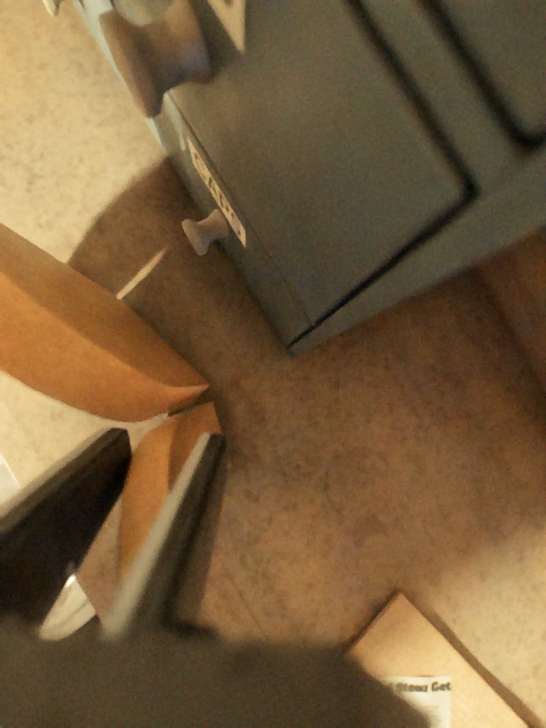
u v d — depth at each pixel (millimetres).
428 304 240
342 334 230
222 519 211
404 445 230
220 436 88
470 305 245
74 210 215
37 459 200
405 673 213
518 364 246
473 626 225
